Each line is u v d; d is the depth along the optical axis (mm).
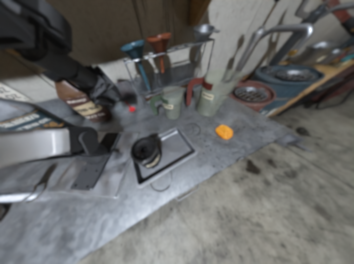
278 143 1141
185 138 310
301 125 1267
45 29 173
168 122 400
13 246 218
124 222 215
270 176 941
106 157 292
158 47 340
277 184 899
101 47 372
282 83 636
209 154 290
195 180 250
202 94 335
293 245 692
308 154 1040
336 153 1027
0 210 254
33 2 165
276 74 727
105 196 238
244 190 889
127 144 331
